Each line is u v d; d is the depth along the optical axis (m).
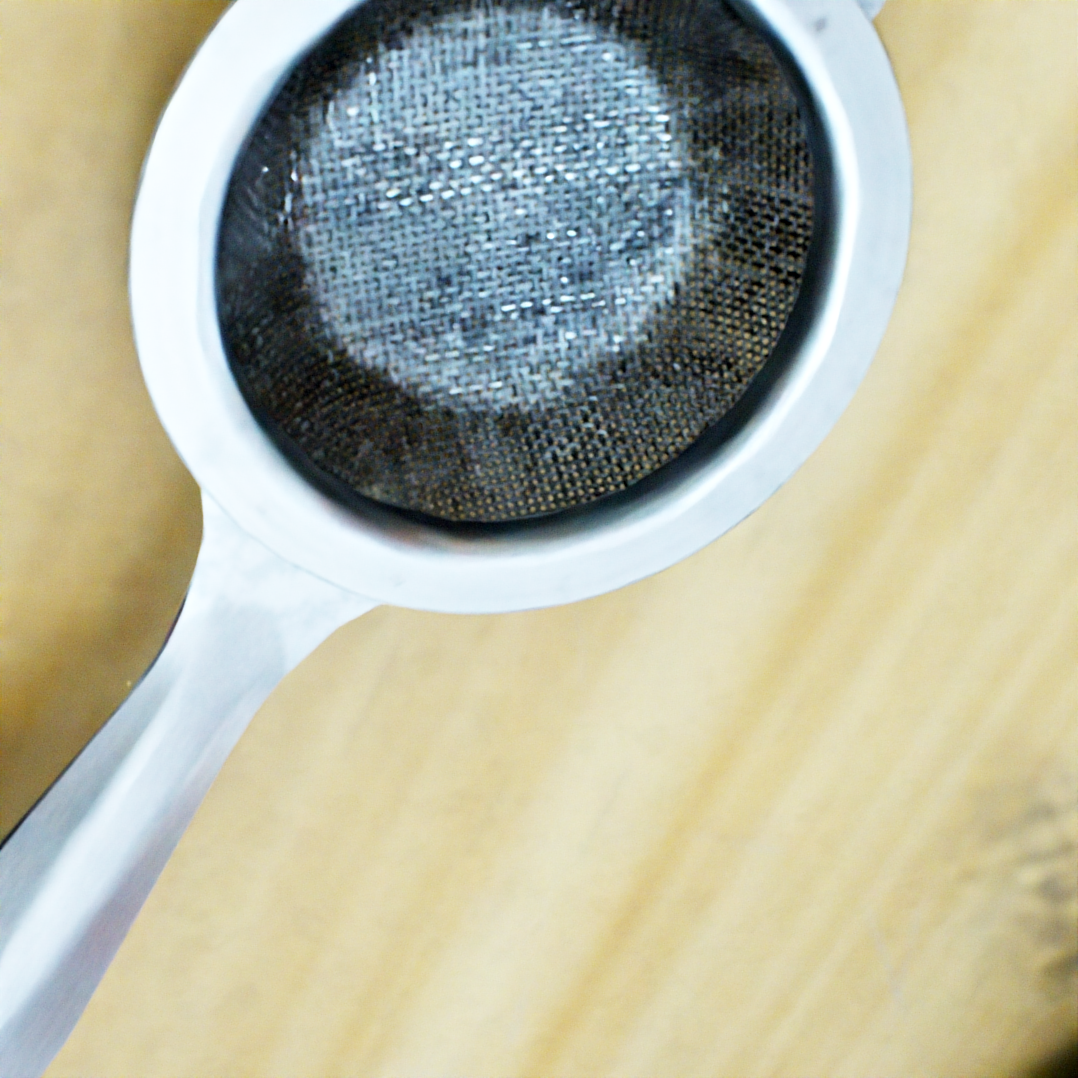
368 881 0.215
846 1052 0.253
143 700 0.174
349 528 0.170
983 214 0.193
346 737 0.204
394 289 0.178
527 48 0.171
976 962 0.252
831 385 0.176
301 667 0.198
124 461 0.180
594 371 0.186
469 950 0.225
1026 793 0.238
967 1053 0.261
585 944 0.230
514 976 0.229
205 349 0.157
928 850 0.238
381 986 0.224
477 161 0.175
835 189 0.167
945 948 0.248
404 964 0.223
